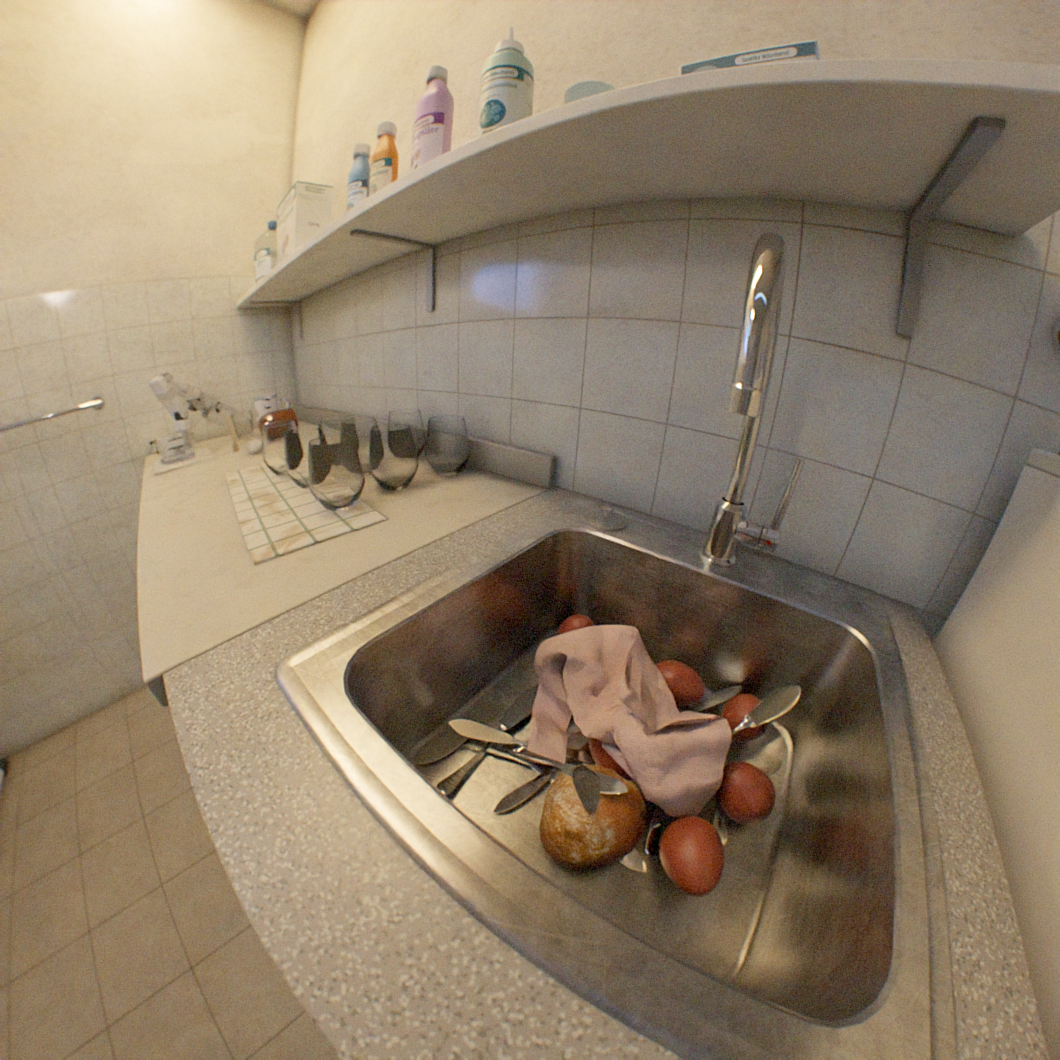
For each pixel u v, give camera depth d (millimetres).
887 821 139
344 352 975
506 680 469
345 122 653
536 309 561
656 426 514
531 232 508
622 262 447
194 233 750
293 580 361
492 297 603
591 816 237
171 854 543
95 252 529
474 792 324
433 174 335
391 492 608
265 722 205
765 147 205
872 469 343
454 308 665
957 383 243
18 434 511
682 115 194
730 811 270
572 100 369
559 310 537
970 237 173
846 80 99
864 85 96
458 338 687
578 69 335
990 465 239
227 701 212
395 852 147
